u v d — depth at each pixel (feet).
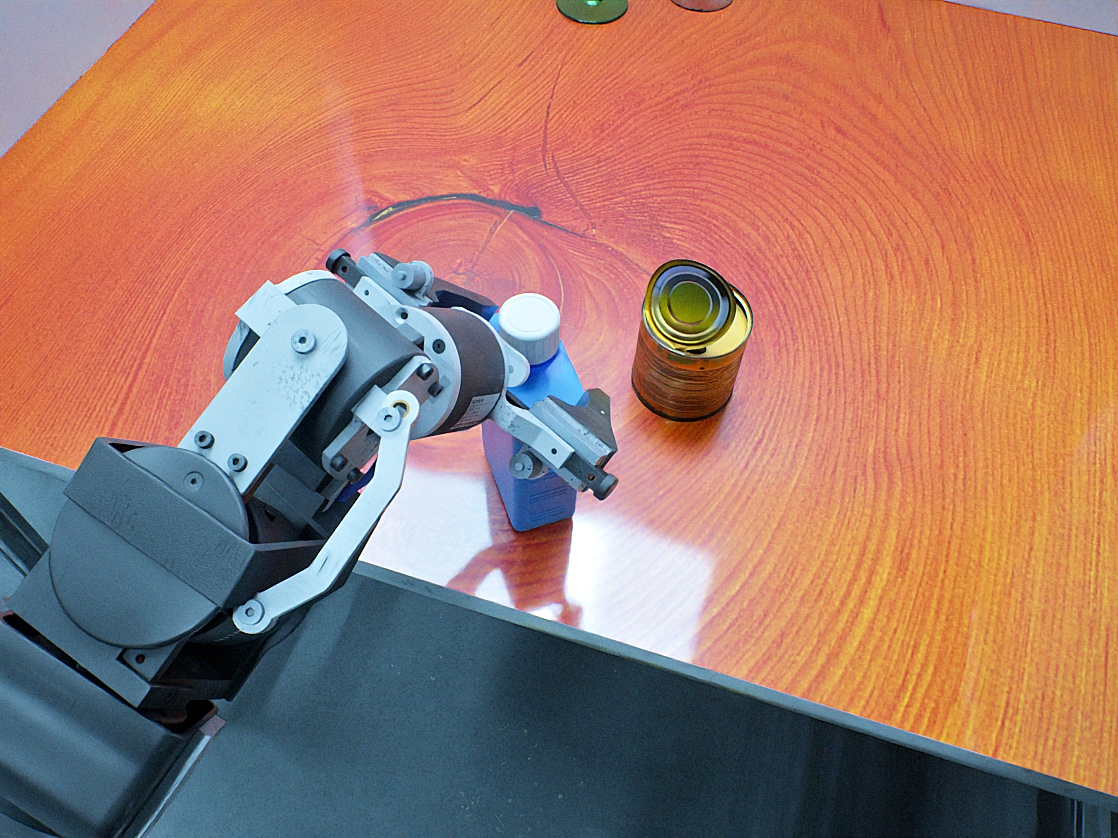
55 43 2.752
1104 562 2.049
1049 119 2.901
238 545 0.937
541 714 4.464
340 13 3.108
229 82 2.891
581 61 2.997
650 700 4.516
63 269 2.443
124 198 2.596
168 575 0.950
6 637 0.949
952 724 1.842
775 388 2.290
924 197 2.686
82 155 2.689
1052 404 2.286
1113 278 2.529
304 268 2.468
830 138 2.820
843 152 2.786
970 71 3.026
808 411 2.254
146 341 2.318
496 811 4.215
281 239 2.524
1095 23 3.150
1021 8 3.186
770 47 3.067
